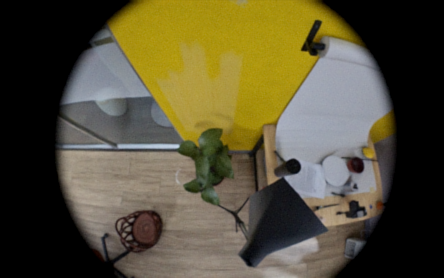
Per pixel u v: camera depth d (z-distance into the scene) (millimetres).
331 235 1480
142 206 1557
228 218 1540
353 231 1484
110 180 1635
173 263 1384
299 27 415
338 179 901
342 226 1508
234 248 1446
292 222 463
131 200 1573
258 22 409
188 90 714
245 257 455
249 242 467
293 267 1382
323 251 1427
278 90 716
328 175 909
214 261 1403
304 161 977
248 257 414
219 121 1024
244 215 1552
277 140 1013
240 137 1318
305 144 1013
